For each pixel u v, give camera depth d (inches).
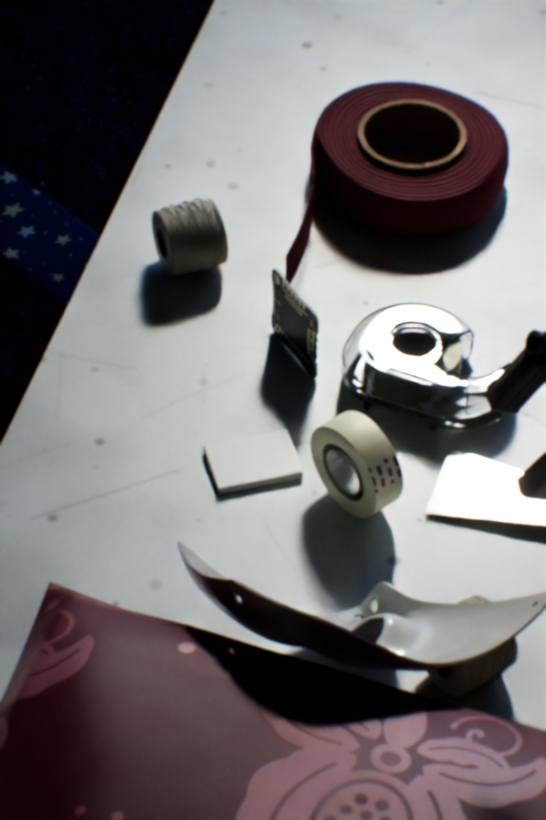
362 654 42.93
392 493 48.84
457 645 44.63
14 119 108.00
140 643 43.30
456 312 54.25
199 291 54.69
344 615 47.33
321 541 49.29
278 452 50.82
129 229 56.20
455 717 42.28
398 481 48.75
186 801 39.98
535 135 58.82
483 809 40.25
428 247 55.83
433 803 40.23
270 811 39.81
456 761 41.17
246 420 51.76
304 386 52.52
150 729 41.37
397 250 55.74
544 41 61.56
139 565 48.79
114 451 51.07
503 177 56.43
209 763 40.68
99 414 51.86
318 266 55.33
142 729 41.38
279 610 42.46
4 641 47.35
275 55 61.04
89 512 49.82
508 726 42.32
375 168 55.75
